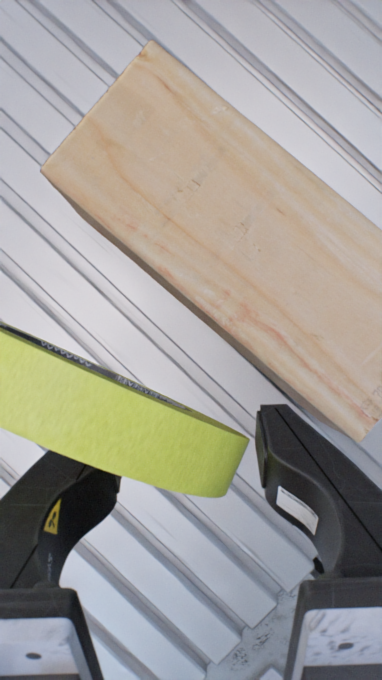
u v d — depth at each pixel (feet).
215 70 1.114
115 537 1.143
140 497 1.138
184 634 1.139
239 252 0.825
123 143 0.833
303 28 1.105
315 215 0.821
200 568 1.134
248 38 1.109
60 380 0.380
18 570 0.370
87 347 1.160
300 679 0.335
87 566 1.147
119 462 0.397
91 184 0.834
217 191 0.827
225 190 0.826
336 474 0.439
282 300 0.822
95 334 1.138
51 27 1.171
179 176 0.830
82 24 1.128
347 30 1.098
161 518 1.136
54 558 0.437
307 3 1.101
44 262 1.141
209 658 1.137
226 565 1.131
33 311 1.144
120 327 1.134
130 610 1.144
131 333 1.133
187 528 1.134
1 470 1.176
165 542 1.137
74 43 1.169
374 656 0.317
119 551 1.143
